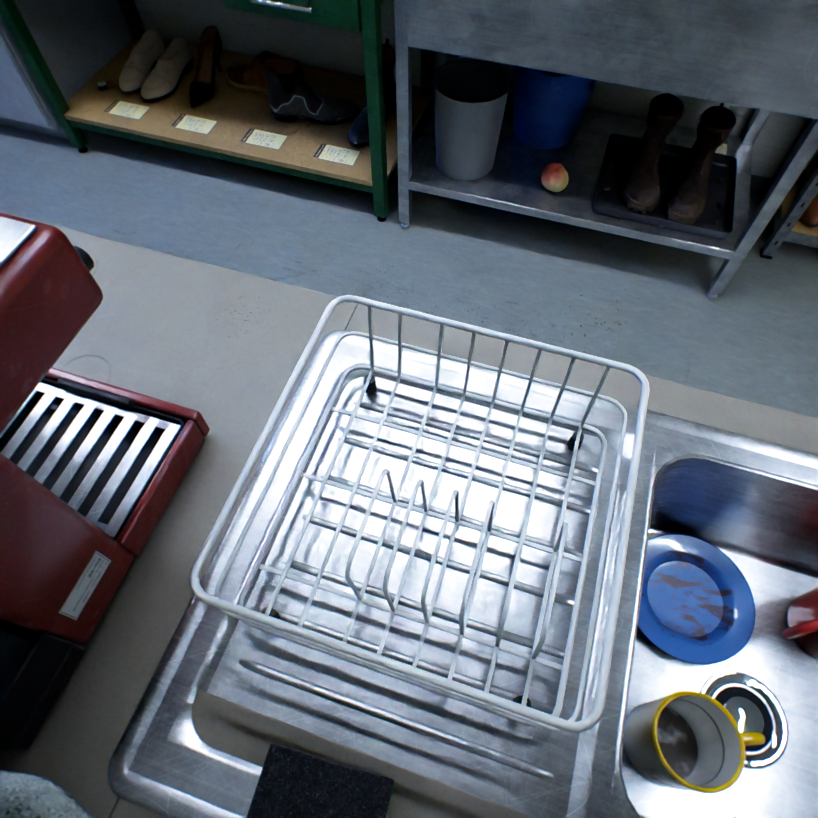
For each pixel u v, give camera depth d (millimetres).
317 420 619
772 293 1897
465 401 638
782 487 596
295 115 2067
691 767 594
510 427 622
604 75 1412
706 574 693
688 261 1968
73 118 2114
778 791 589
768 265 1959
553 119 1846
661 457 597
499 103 1668
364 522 463
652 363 1756
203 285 717
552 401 631
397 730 478
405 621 522
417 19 1440
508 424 623
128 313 695
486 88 1796
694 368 1747
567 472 595
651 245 2006
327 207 2101
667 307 1867
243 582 533
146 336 678
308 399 548
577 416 621
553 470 571
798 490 592
